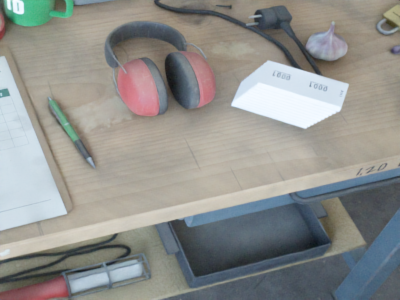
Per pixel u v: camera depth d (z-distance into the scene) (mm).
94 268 1672
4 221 993
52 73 1175
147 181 1051
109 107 1135
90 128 1107
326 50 1195
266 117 1139
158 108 1076
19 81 1157
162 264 1694
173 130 1113
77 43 1221
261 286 1873
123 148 1086
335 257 1938
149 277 1638
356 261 1743
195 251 1716
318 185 1099
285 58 1223
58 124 1109
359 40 1260
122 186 1043
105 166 1064
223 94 1165
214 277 1634
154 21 1264
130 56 1208
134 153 1081
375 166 1103
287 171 1074
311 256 1705
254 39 1248
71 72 1178
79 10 1272
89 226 1000
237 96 1133
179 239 1734
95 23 1254
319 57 1204
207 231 1752
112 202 1025
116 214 1013
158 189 1043
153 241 1731
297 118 1105
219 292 1856
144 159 1075
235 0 1310
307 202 1138
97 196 1030
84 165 1063
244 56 1221
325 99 1023
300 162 1086
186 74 1086
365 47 1249
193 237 1739
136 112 1090
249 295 1855
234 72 1197
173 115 1132
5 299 1572
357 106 1163
